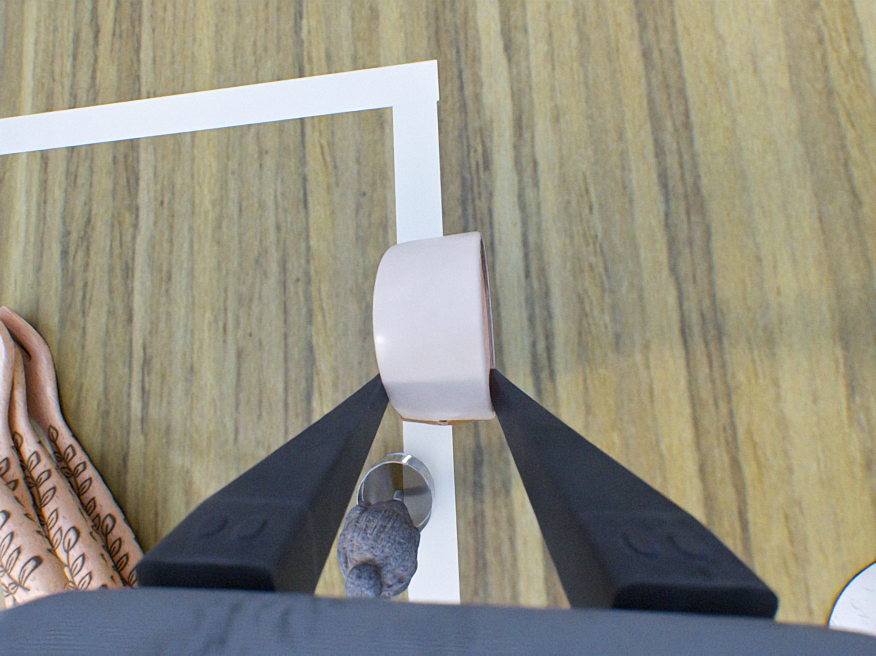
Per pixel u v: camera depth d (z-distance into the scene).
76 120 0.277
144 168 0.267
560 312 0.223
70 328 0.260
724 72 0.228
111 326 0.256
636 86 0.233
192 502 0.236
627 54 0.236
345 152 0.250
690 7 0.234
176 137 0.266
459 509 0.218
